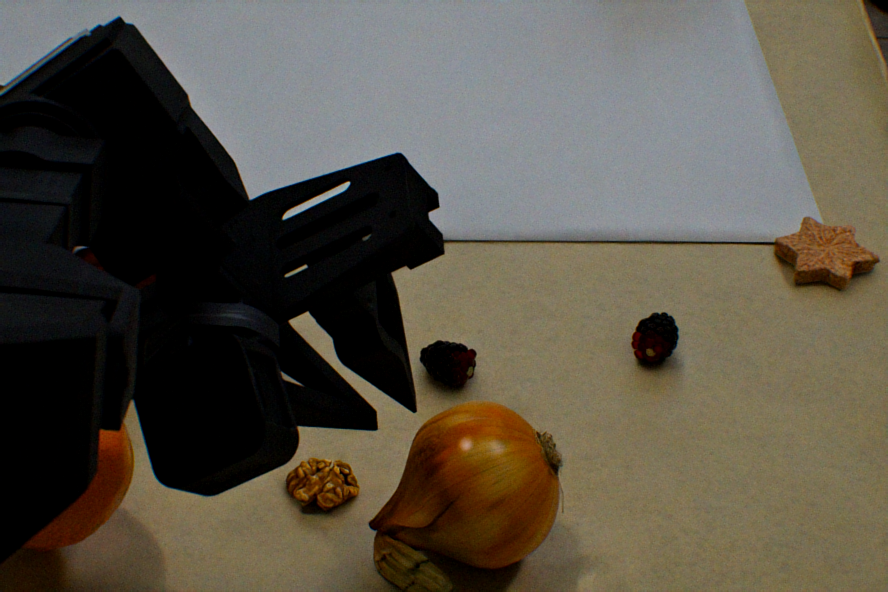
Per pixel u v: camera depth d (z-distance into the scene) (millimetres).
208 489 908
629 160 1372
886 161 1396
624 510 1156
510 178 1350
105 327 594
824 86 1450
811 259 1301
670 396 1221
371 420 1056
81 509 1050
